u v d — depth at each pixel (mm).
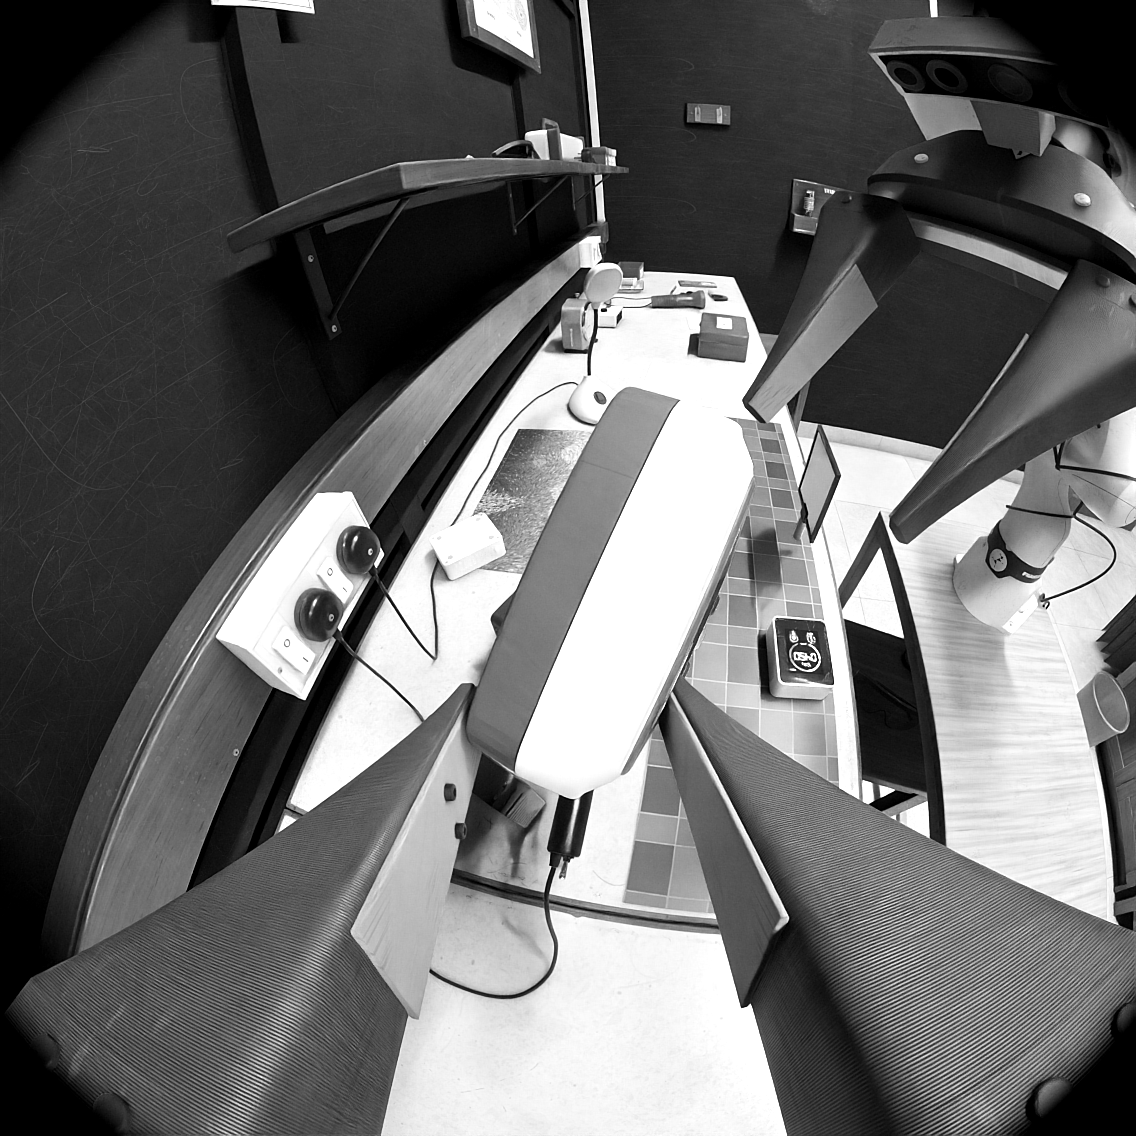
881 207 101
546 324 1199
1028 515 436
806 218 1307
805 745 428
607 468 76
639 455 75
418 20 316
